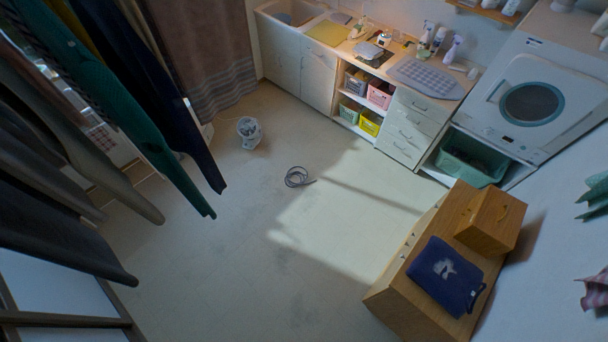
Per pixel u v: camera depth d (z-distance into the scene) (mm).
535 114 1776
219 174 837
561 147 1543
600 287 703
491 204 1252
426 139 2122
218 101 918
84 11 604
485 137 1821
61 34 386
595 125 1416
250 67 928
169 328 1776
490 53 1923
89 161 527
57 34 387
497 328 1007
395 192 2402
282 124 2834
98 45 684
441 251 1258
